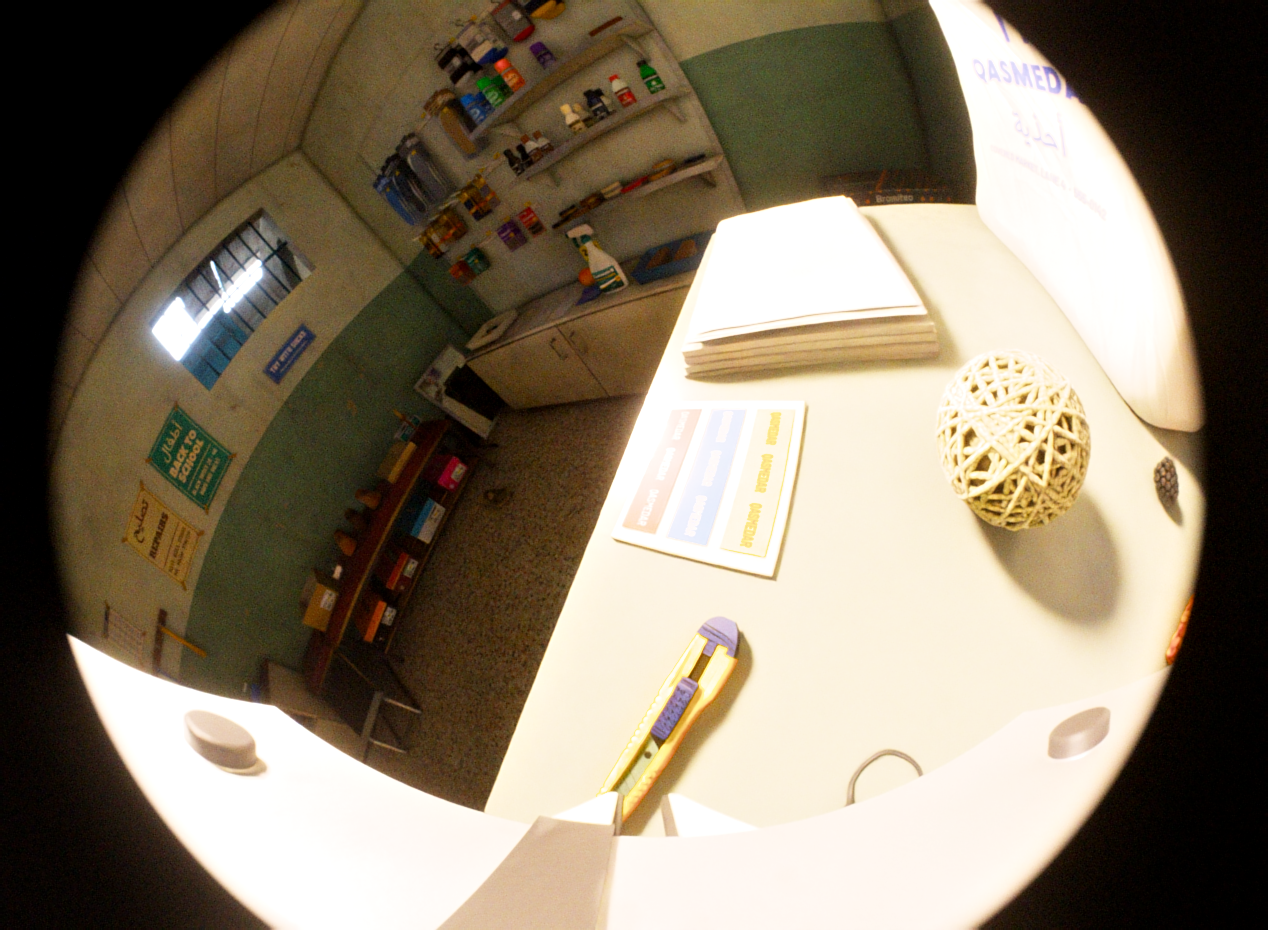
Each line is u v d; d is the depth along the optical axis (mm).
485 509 1656
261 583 1003
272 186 749
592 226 1160
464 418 1906
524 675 996
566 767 117
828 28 262
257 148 465
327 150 840
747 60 463
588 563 183
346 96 572
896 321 142
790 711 96
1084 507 54
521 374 1602
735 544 145
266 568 1040
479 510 1680
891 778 60
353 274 1360
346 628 1105
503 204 1141
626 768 103
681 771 99
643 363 1267
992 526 85
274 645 993
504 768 127
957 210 182
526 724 139
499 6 325
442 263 1549
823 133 586
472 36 405
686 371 226
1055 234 60
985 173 107
